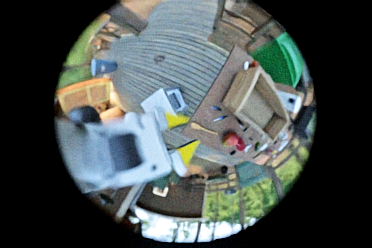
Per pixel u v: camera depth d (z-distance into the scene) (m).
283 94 0.386
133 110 1.651
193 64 0.908
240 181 1.073
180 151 0.075
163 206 1.220
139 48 0.883
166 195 1.887
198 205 1.613
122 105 1.701
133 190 0.464
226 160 1.751
